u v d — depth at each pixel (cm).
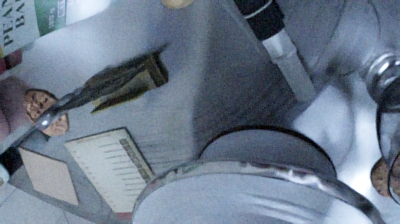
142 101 38.5
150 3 30.7
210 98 34.9
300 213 22.5
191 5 29.4
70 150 49.0
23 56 40.9
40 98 43.3
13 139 54.2
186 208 26.6
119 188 50.6
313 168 32.7
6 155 59.0
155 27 32.0
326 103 30.7
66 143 48.3
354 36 26.1
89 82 38.1
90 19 34.0
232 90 33.3
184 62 33.3
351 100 29.6
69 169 52.9
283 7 26.8
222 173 22.7
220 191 23.9
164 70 34.7
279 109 32.8
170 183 25.3
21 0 26.0
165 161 43.6
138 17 32.0
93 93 31.2
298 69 27.2
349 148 32.7
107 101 37.2
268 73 30.9
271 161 22.1
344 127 31.5
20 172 60.7
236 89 33.1
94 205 57.3
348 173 34.6
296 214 22.7
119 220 57.4
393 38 24.6
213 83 33.6
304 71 27.6
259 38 26.3
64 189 56.9
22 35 28.5
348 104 29.9
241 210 24.4
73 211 61.8
